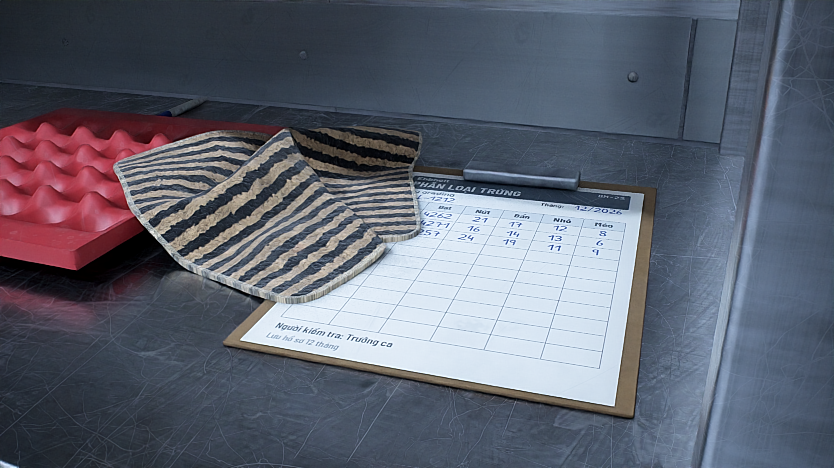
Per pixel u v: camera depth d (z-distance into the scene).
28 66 1.214
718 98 0.826
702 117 0.841
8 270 0.519
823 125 0.133
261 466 0.335
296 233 0.527
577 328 0.430
